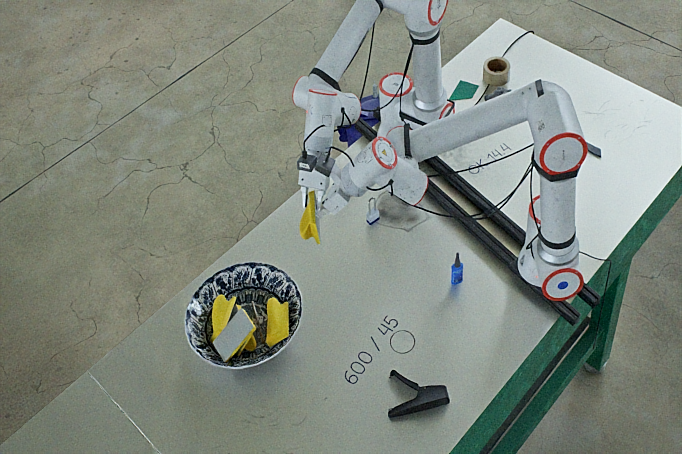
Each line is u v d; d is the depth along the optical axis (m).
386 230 2.628
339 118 2.180
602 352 3.087
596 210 2.633
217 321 2.333
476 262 2.522
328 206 2.084
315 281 2.509
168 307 2.476
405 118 2.665
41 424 2.240
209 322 2.398
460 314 2.399
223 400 2.256
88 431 2.217
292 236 2.634
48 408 2.271
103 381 2.318
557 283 2.196
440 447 2.129
